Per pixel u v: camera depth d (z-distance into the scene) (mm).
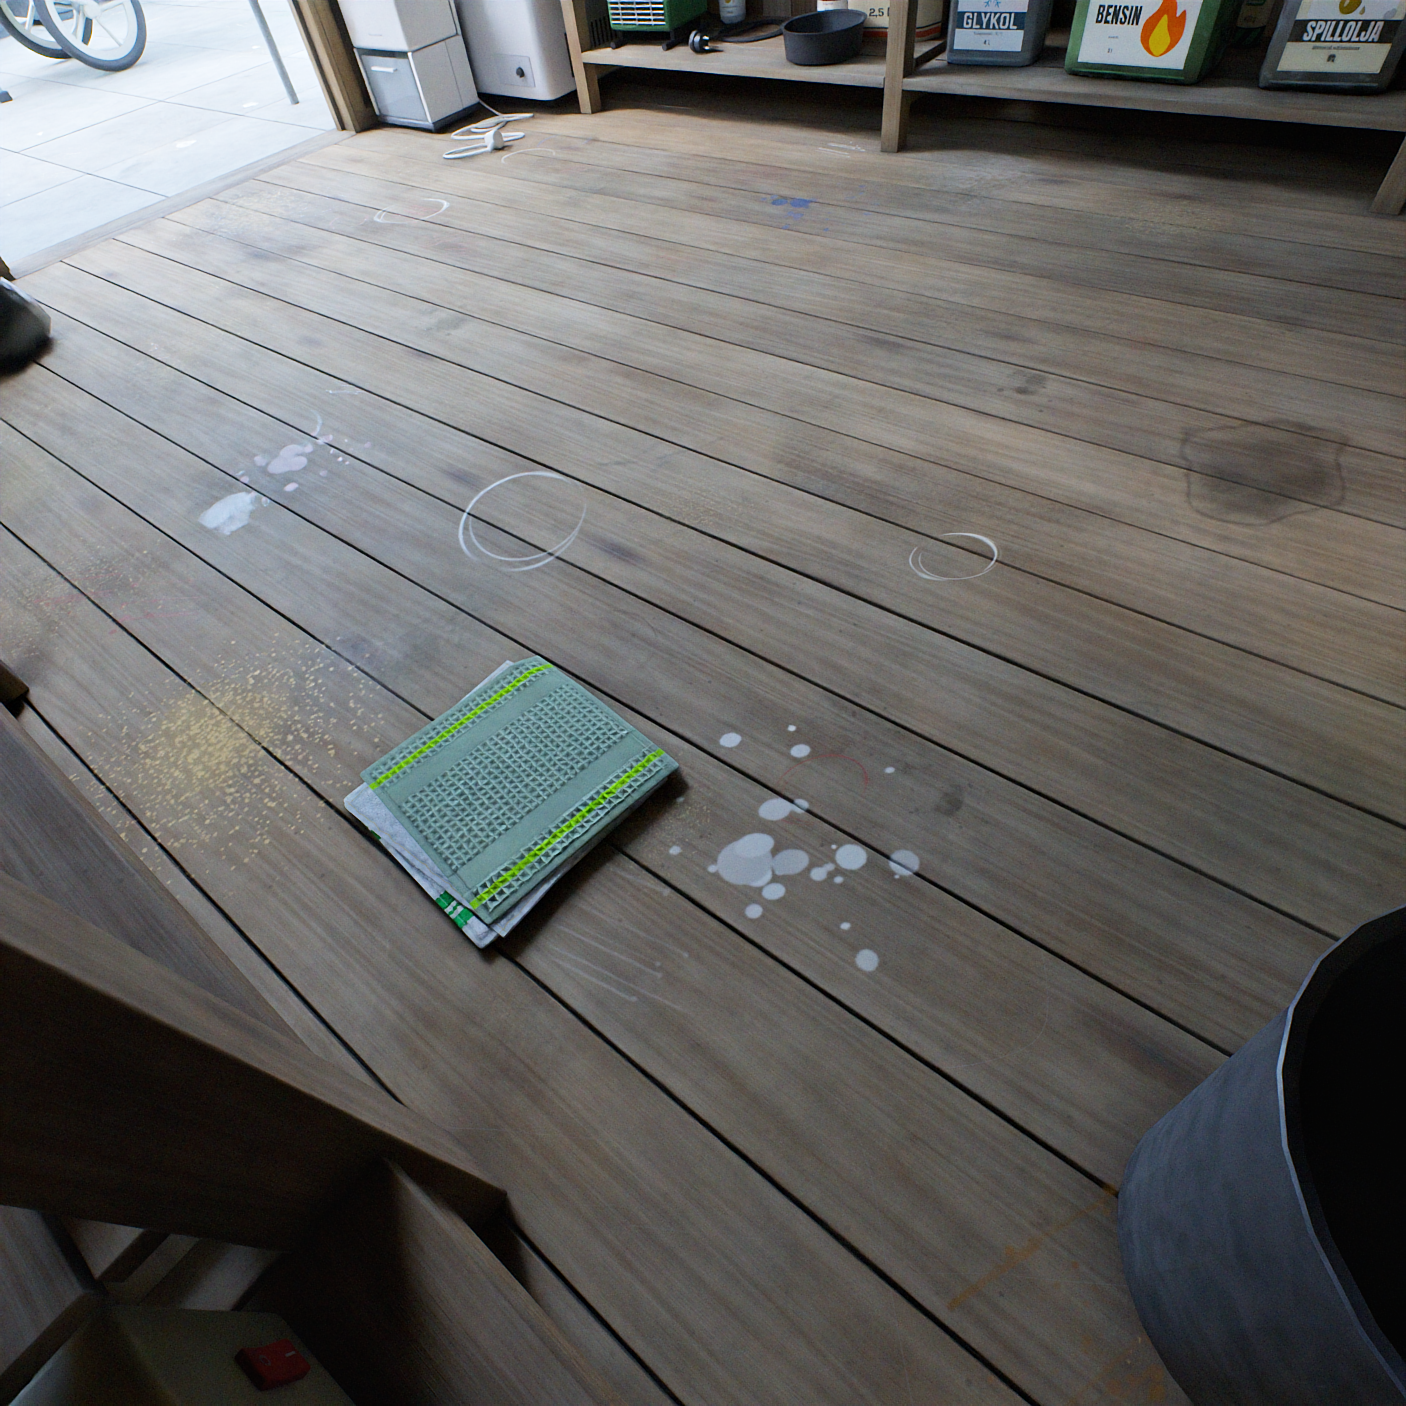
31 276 1987
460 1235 421
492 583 1062
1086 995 653
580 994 702
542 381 1377
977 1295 541
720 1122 625
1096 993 653
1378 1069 504
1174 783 764
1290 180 1530
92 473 1357
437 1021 701
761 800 805
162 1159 311
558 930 742
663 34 2206
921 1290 546
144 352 1638
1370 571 900
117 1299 597
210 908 799
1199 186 1559
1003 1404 505
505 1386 365
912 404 1208
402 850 800
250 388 1485
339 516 1197
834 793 801
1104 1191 570
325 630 1040
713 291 1520
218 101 2898
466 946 742
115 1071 275
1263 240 1397
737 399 1274
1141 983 655
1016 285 1397
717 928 725
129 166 2503
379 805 837
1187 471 1042
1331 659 831
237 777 901
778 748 843
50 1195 277
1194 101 1462
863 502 1077
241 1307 420
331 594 1085
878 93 2124
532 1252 587
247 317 1684
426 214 1943
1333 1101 551
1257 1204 352
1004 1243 557
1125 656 865
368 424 1355
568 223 1806
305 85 2901
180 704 985
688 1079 648
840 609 959
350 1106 415
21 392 1583
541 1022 690
